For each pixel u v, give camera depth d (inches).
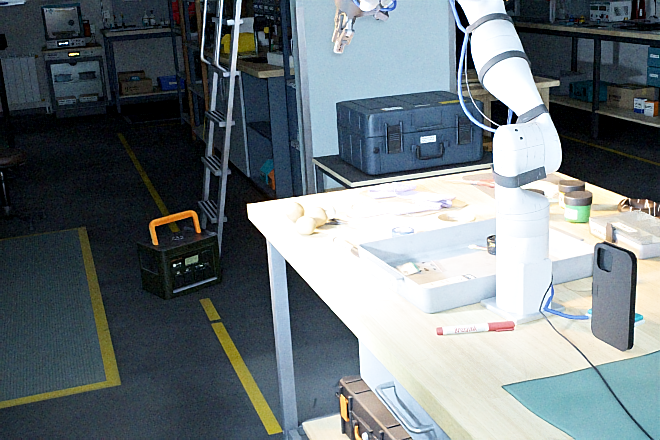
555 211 82.98
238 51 241.59
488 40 60.69
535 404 47.60
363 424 86.80
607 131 280.24
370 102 149.67
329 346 134.81
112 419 116.34
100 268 176.80
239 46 241.33
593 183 219.30
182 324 146.41
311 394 120.09
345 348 133.79
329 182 162.60
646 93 264.19
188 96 295.77
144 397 121.91
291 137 199.90
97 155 288.55
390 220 83.14
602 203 84.69
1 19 371.15
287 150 201.76
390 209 85.16
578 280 65.38
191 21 306.09
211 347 136.85
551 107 328.70
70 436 112.60
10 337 144.74
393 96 154.01
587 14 308.89
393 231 77.36
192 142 301.09
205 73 263.35
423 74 163.34
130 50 392.49
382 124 139.91
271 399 119.33
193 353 135.07
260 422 113.46
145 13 385.18
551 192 85.12
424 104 144.49
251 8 289.26
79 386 125.99
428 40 161.89
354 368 127.04
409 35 160.36
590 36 263.36
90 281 169.26
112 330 145.57
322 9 153.54
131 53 392.98
